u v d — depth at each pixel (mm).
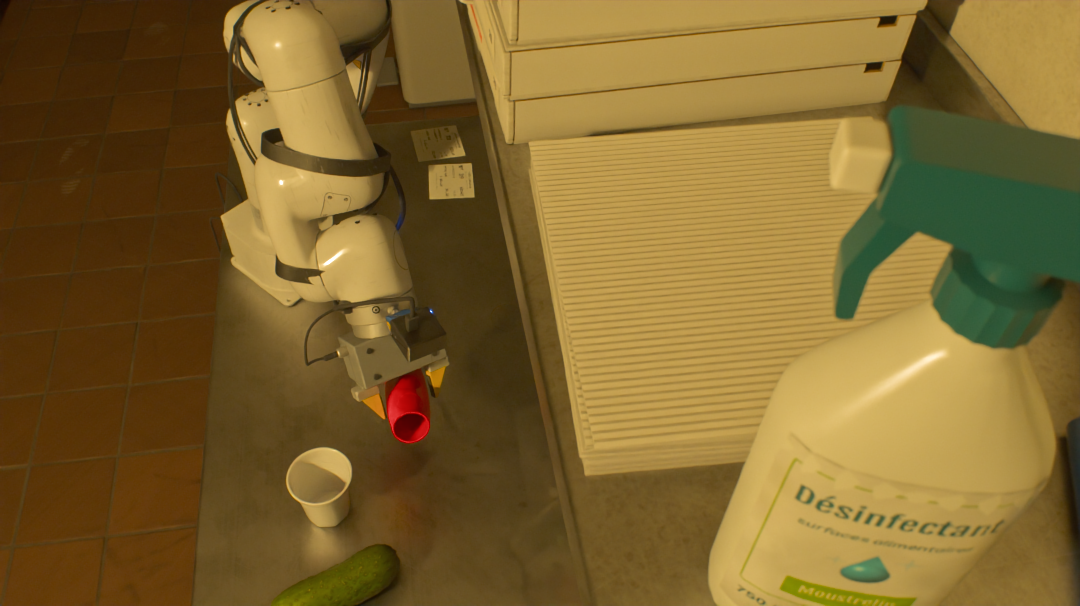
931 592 355
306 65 819
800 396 312
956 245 243
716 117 669
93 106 2976
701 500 459
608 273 528
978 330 260
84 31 3277
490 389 1137
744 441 465
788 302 515
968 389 275
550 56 599
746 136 615
